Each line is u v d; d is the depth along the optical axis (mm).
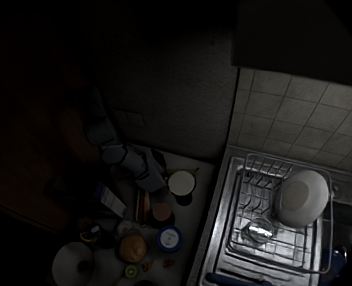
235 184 697
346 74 161
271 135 665
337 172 664
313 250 524
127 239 730
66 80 678
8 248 1465
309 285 464
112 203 723
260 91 544
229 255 556
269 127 639
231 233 485
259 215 619
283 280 491
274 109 574
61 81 659
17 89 515
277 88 514
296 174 571
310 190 487
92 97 544
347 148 567
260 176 701
